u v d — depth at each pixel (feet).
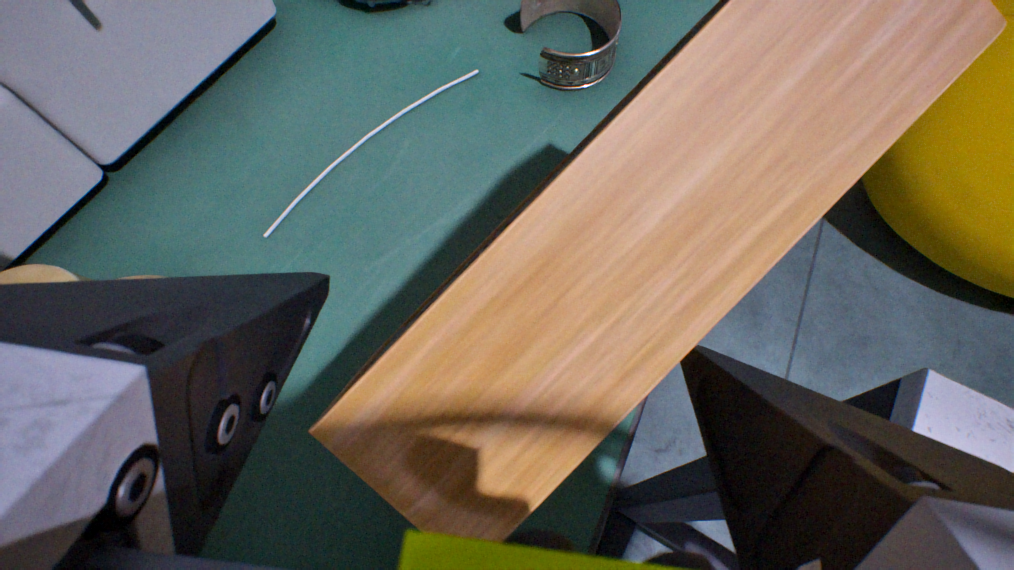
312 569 0.599
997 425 0.664
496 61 0.936
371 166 0.843
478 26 0.976
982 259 3.220
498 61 0.936
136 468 0.169
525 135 0.862
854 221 3.978
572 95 0.897
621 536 2.693
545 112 0.882
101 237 0.797
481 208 0.803
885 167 3.387
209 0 0.834
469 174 0.831
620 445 0.650
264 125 0.885
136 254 0.783
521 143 0.855
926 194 3.223
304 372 0.699
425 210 0.804
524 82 0.913
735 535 0.299
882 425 0.292
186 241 0.790
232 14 0.879
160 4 0.772
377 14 0.996
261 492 0.636
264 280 0.324
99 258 0.781
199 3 0.822
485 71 0.926
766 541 0.276
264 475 0.644
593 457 0.644
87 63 0.723
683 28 0.961
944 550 0.181
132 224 0.806
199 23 0.836
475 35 0.965
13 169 0.703
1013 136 2.896
